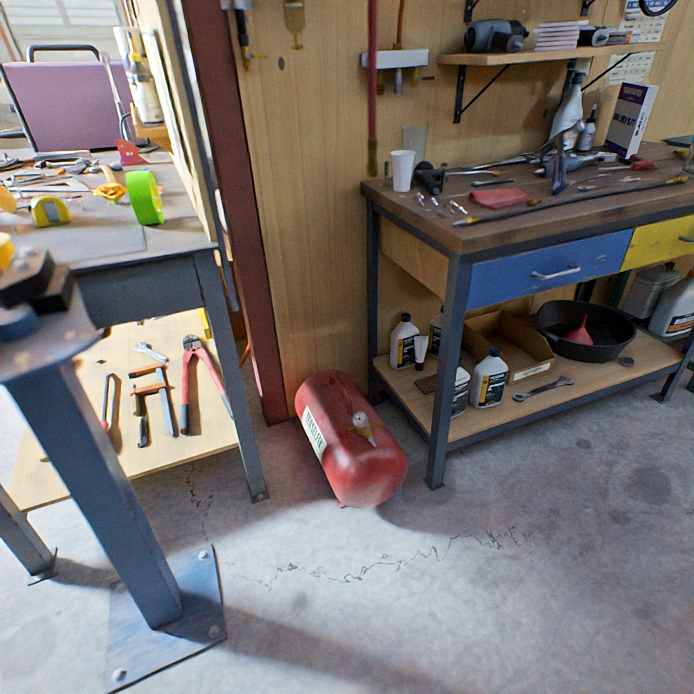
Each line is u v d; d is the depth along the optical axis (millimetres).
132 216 1160
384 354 1825
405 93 1312
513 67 1401
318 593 1243
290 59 1155
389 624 1174
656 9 1492
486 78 1385
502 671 1085
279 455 1659
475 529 1389
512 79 1420
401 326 1623
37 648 1163
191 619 1193
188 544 1377
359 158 1357
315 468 1603
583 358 1701
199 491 1538
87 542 1398
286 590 1253
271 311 1520
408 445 1681
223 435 1448
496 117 1466
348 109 1272
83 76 1737
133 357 1831
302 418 1568
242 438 1352
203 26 1059
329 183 1361
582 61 1396
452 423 1464
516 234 1023
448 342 1167
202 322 1937
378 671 1090
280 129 1230
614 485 1512
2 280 697
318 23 1139
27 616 1228
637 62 1568
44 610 1238
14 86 1681
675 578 1258
